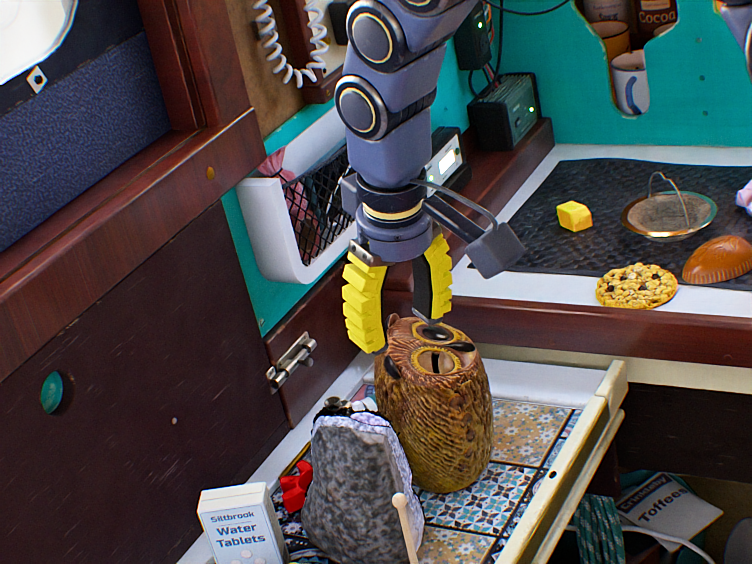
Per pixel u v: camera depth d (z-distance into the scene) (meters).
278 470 1.242
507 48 1.680
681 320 1.203
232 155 1.157
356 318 0.819
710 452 1.420
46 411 1.004
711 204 1.414
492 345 1.364
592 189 1.568
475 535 1.093
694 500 1.648
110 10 1.077
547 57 1.659
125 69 1.101
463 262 1.475
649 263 1.373
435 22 0.654
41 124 1.015
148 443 1.090
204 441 1.162
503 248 0.721
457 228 0.742
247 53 1.203
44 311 0.956
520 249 0.727
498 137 1.619
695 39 1.544
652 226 1.445
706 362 1.212
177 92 1.133
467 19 1.549
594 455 1.231
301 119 1.283
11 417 0.941
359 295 0.811
